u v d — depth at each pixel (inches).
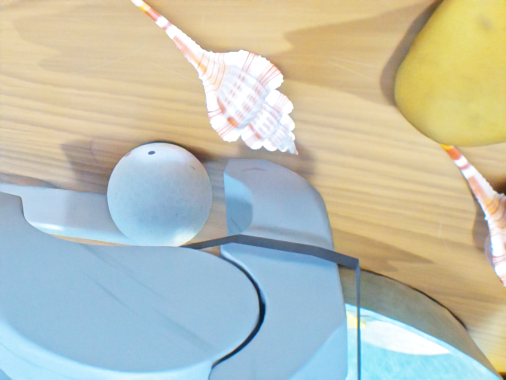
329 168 9.41
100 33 9.29
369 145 8.60
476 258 9.56
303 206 6.26
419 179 8.69
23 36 10.27
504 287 9.84
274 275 5.16
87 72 10.27
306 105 8.52
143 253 5.68
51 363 4.50
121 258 5.64
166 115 10.24
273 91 8.27
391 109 7.87
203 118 9.84
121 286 5.22
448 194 8.67
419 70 5.98
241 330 4.55
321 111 8.48
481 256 9.47
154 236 9.92
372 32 7.05
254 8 7.55
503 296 10.05
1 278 5.51
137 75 9.72
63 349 4.54
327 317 4.59
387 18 6.81
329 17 7.15
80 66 10.22
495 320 10.73
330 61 7.68
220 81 8.22
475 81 5.55
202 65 8.35
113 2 8.61
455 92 5.75
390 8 6.69
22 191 13.77
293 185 6.88
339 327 4.48
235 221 7.50
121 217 10.06
